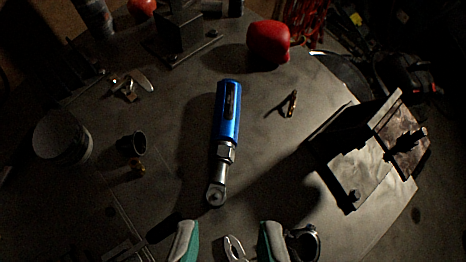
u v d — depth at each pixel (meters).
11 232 0.455
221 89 0.306
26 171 0.465
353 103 0.240
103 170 0.400
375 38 0.652
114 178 0.390
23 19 0.412
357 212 0.234
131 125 0.395
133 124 0.394
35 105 0.492
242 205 0.310
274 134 0.304
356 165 0.234
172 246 0.121
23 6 0.383
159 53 0.388
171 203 0.349
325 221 0.256
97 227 0.378
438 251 0.479
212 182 0.301
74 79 0.429
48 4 0.408
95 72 0.426
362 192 0.226
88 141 0.393
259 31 0.269
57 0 0.408
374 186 0.217
